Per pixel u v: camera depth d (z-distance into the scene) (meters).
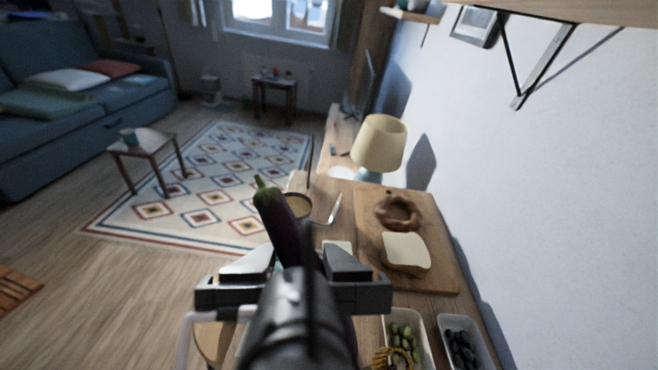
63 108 1.786
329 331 0.107
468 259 0.595
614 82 0.343
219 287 0.169
